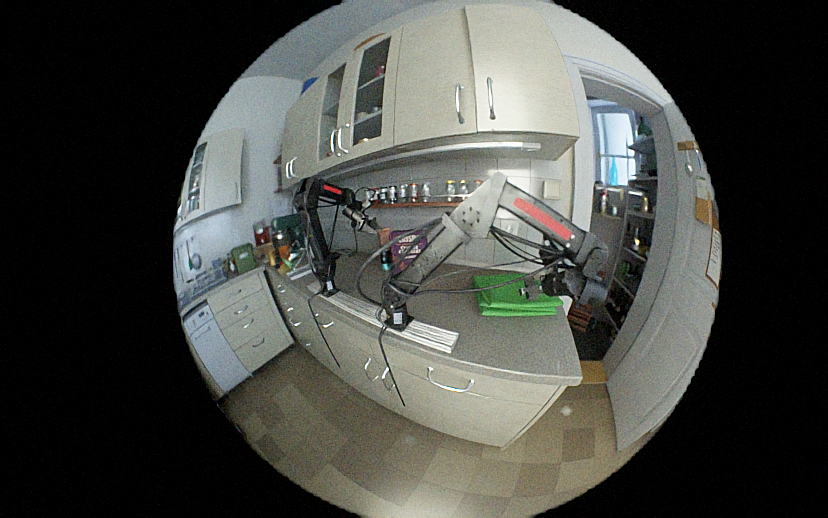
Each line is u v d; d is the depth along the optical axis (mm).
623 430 310
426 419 641
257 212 1104
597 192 1375
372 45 388
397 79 434
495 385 380
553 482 250
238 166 639
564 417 678
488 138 466
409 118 477
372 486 303
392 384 591
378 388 685
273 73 501
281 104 909
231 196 655
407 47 365
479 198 275
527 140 441
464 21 255
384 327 461
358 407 825
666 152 351
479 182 767
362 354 592
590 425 537
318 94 569
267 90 619
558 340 389
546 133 360
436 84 406
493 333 448
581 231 258
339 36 522
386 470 437
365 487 281
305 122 660
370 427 701
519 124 370
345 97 525
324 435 544
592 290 273
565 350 351
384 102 482
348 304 538
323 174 783
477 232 292
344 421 695
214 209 509
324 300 582
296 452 312
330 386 931
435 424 634
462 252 924
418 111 459
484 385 394
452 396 468
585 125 494
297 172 796
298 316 847
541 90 310
